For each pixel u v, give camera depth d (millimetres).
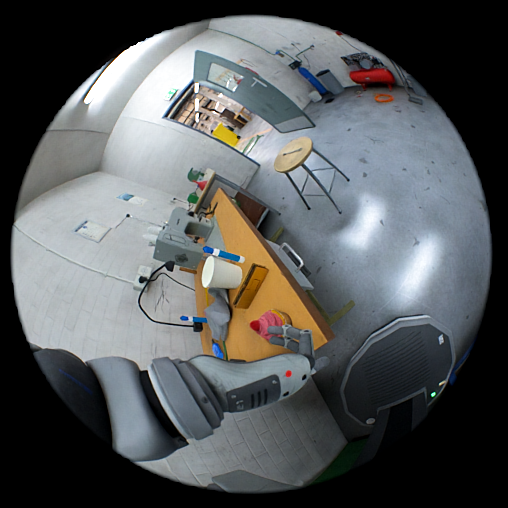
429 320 176
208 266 438
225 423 280
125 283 581
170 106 1090
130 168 1489
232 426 275
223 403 53
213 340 456
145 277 636
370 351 357
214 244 699
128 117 849
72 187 534
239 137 5108
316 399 526
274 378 71
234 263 481
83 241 478
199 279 773
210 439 177
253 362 86
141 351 385
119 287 534
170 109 1152
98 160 971
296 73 987
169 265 441
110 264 576
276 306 285
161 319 585
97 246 564
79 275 354
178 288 824
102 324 329
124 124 900
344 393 334
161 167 1754
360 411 201
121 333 377
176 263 513
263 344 277
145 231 1028
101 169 1160
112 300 453
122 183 1389
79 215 528
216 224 770
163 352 453
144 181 1760
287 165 737
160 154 1604
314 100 1365
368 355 355
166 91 834
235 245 512
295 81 1164
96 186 903
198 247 546
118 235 772
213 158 2004
